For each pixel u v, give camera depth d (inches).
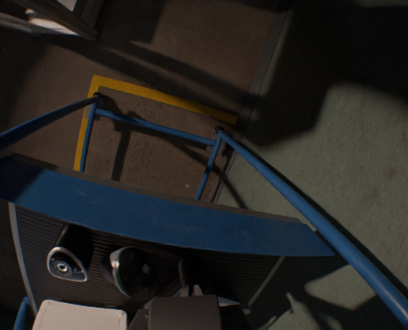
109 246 12.19
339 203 17.22
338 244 11.72
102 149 38.73
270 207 26.80
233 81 39.30
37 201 7.37
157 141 40.45
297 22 28.60
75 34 26.05
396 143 12.67
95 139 37.80
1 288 44.74
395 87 12.94
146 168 41.81
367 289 11.70
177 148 41.70
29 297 12.75
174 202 11.84
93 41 31.51
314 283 16.87
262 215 14.24
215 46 36.34
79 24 22.01
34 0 10.16
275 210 25.72
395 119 12.92
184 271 12.34
